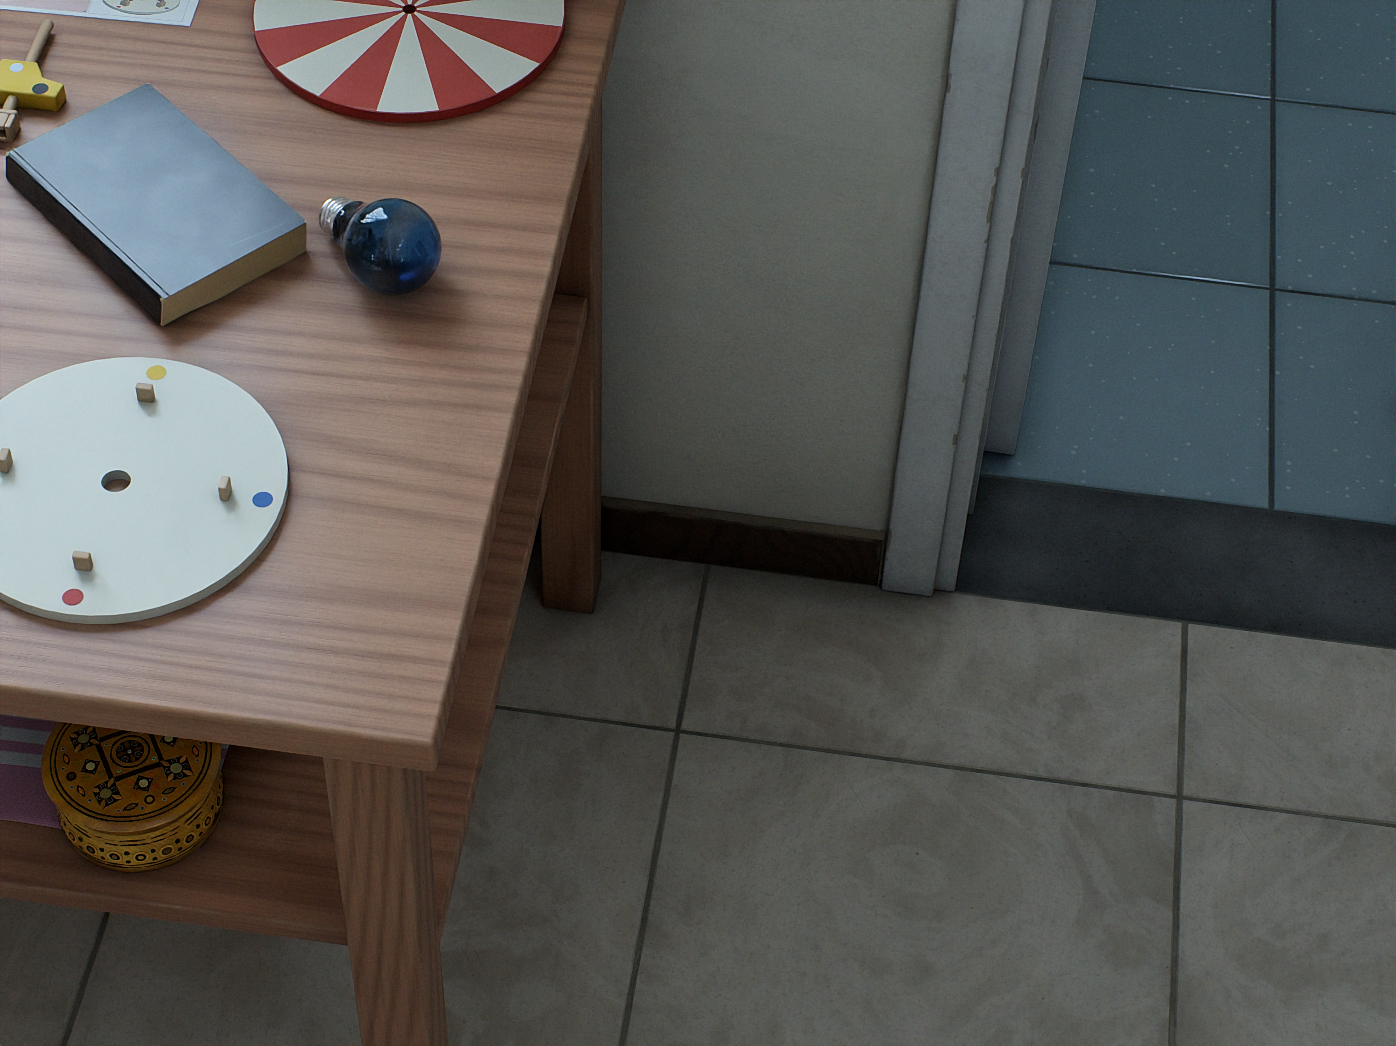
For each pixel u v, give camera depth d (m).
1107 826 2.362
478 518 1.578
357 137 1.787
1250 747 2.420
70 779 1.784
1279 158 2.926
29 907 2.278
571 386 2.260
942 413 2.326
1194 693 2.458
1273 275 2.812
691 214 2.206
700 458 2.435
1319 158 2.928
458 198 1.752
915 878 2.321
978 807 2.371
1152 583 2.539
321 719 1.482
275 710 1.485
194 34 1.849
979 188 2.123
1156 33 3.056
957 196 2.133
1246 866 2.338
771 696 2.442
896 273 2.224
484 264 1.713
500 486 1.605
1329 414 2.685
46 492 1.571
